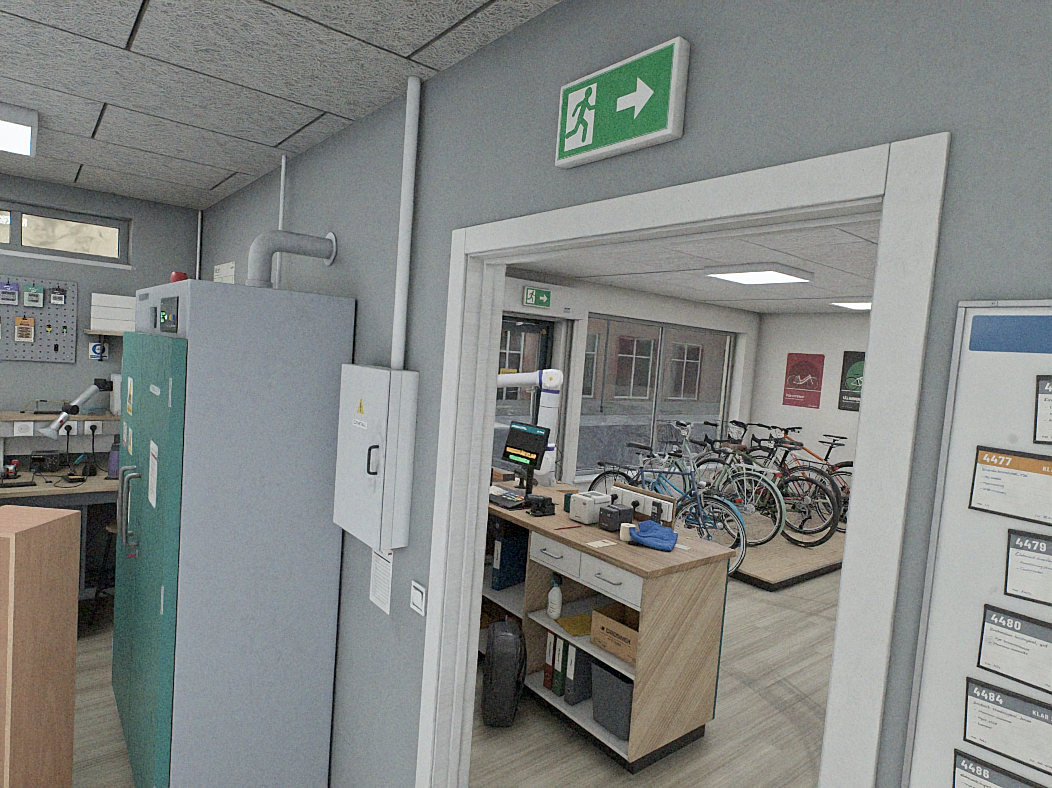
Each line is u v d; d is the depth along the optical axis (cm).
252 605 211.7
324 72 189.2
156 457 206.8
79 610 389.1
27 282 370.2
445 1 145.3
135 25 172.2
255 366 204.7
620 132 122.0
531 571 325.4
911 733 82.3
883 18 88.1
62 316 382.0
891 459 85.1
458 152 174.3
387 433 184.6
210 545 201.5
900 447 84.2
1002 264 76.9
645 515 339.7
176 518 194.7
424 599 182.9
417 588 187.7
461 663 179.7
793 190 96.6
